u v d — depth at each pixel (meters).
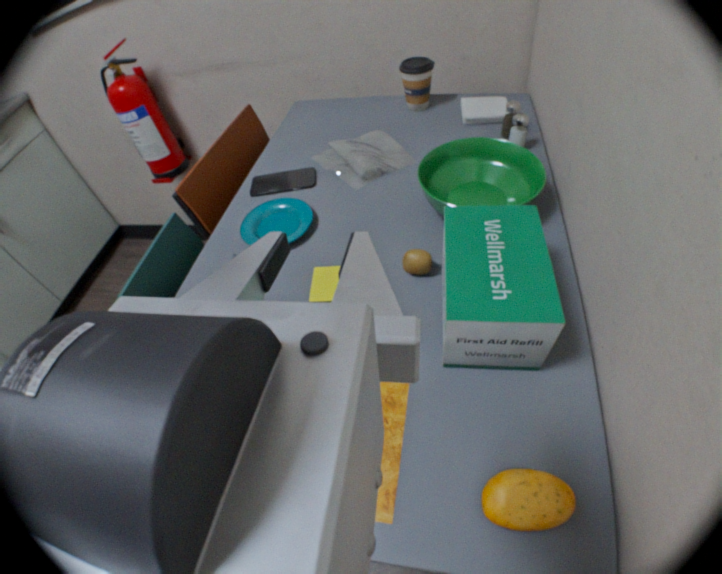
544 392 0.472
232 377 0.058
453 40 0.987
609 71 0.462
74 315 0.063
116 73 1.091
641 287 0.380
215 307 0.091
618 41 0.426
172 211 1.767
